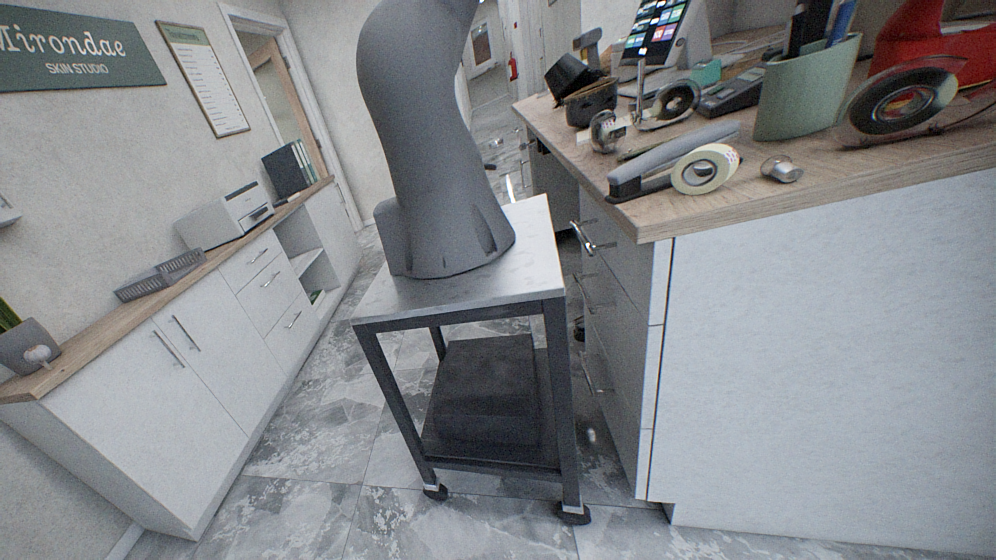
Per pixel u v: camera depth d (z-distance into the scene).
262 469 1.416
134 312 1.137
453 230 0.615
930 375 0.426
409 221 0.658
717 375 0.510
